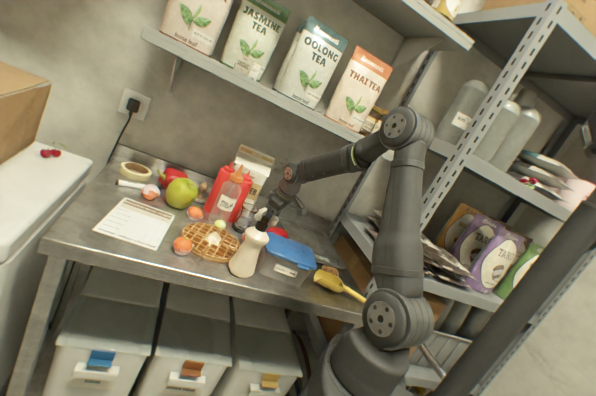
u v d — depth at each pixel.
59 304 1.294
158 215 0.958
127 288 1.132
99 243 0.740
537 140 1.625
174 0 0.861
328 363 0.737
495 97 0.933
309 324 1.396
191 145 1.223
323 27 0.996
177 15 0.869
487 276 1.302
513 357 1.604
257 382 1.111
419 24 1.047
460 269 1.235
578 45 1.002
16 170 0.836
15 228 0.665
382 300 0.679
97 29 1.015
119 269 0.746
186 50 0.860
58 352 0.884
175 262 0.805
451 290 1.214
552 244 0.612
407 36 1.216
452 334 1.485
